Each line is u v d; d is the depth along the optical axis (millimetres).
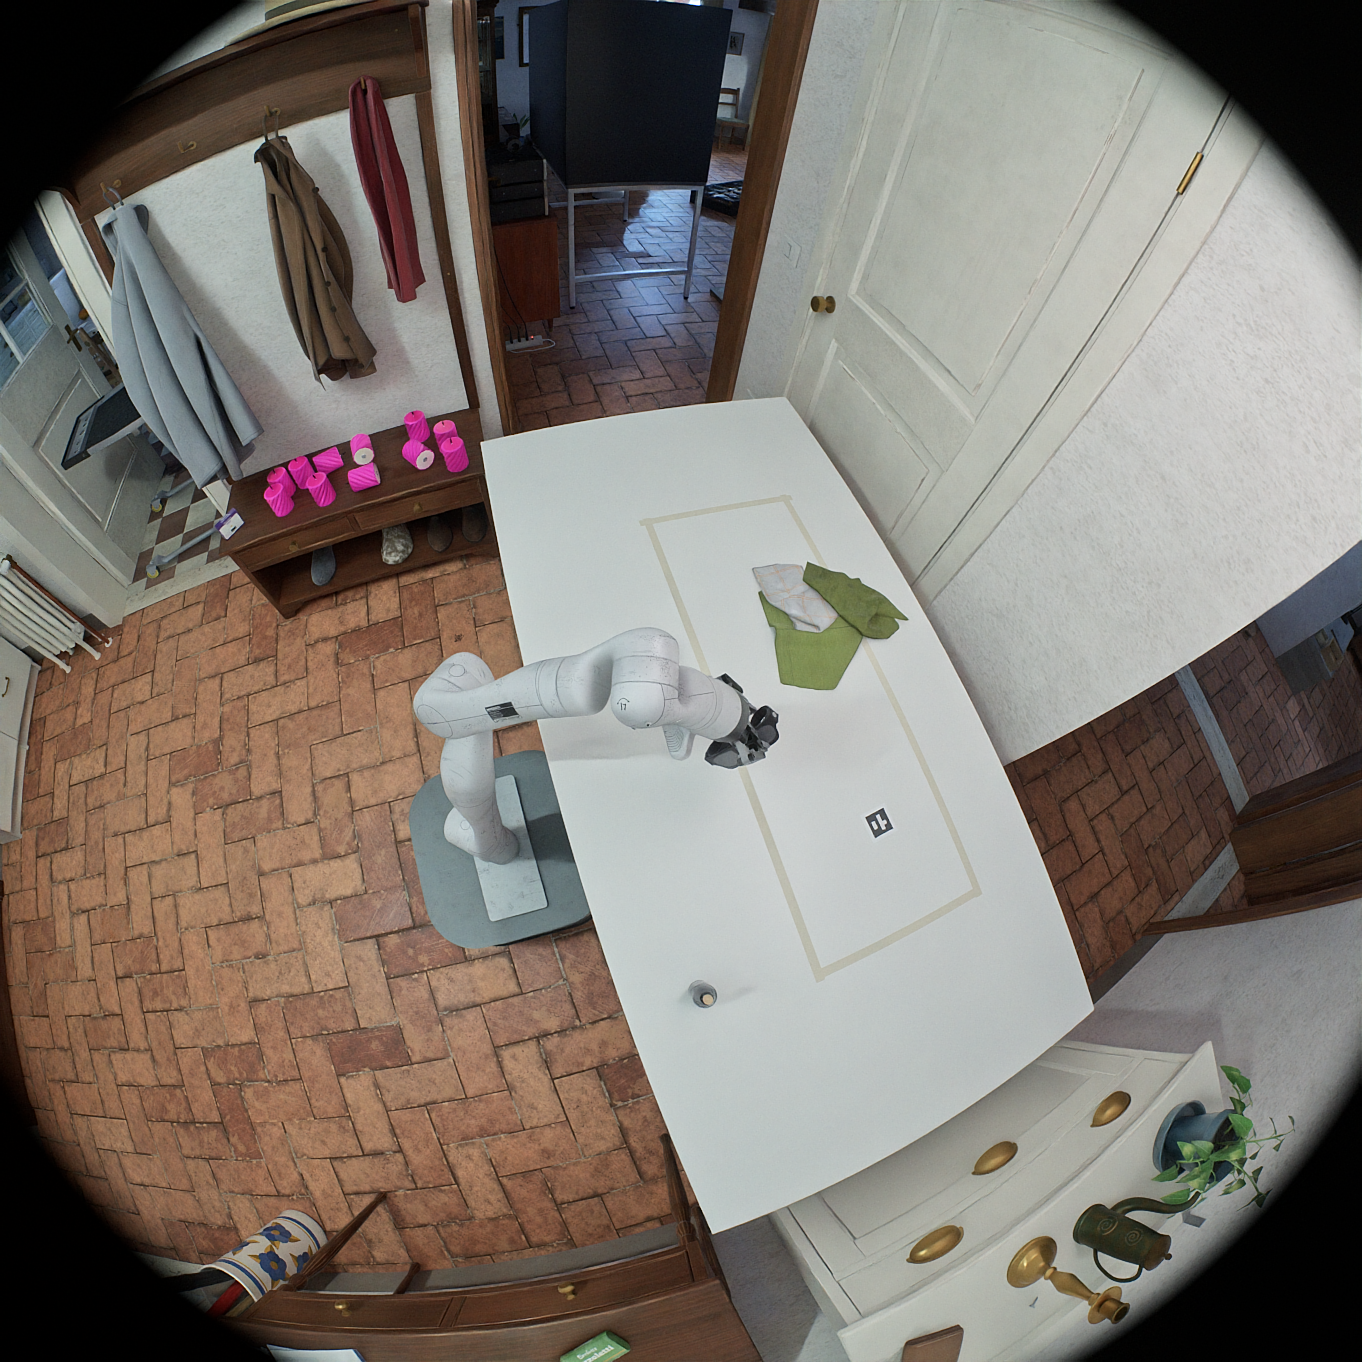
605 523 1199
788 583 1167
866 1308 397
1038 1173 527
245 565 1474
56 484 1221
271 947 1298
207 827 1417
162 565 1829
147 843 1340
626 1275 582
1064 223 602
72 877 1198
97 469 1500
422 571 1941
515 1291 551
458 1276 879
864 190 989
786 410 1456
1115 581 793
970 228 791
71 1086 827
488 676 718
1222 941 1114
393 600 1874
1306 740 2138
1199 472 570
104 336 802
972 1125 775
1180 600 668
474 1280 862
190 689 1614
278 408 1363
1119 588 788
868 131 870
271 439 1445
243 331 1083
